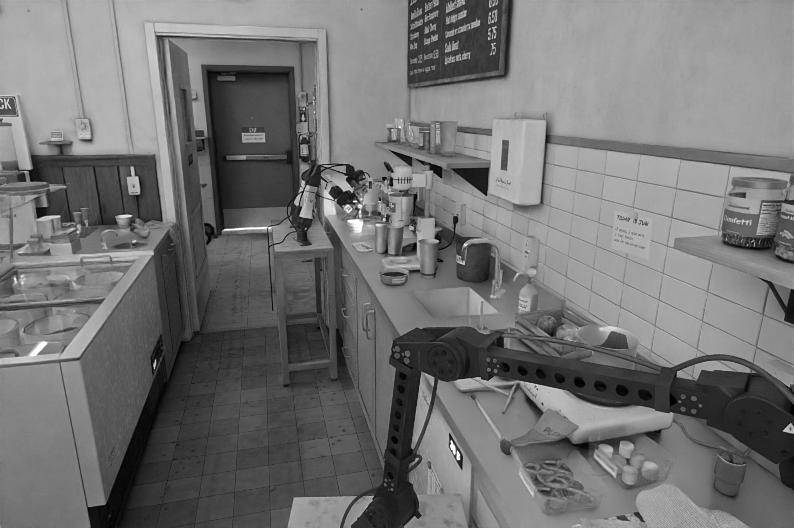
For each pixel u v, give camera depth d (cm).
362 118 374.2
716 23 124.4
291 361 355.5
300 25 347.8
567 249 191.1
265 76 691.7
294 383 327.2
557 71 191.4
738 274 122.1
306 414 294.3
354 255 279.9
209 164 680.0
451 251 288.9
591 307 179.0
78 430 175.8
